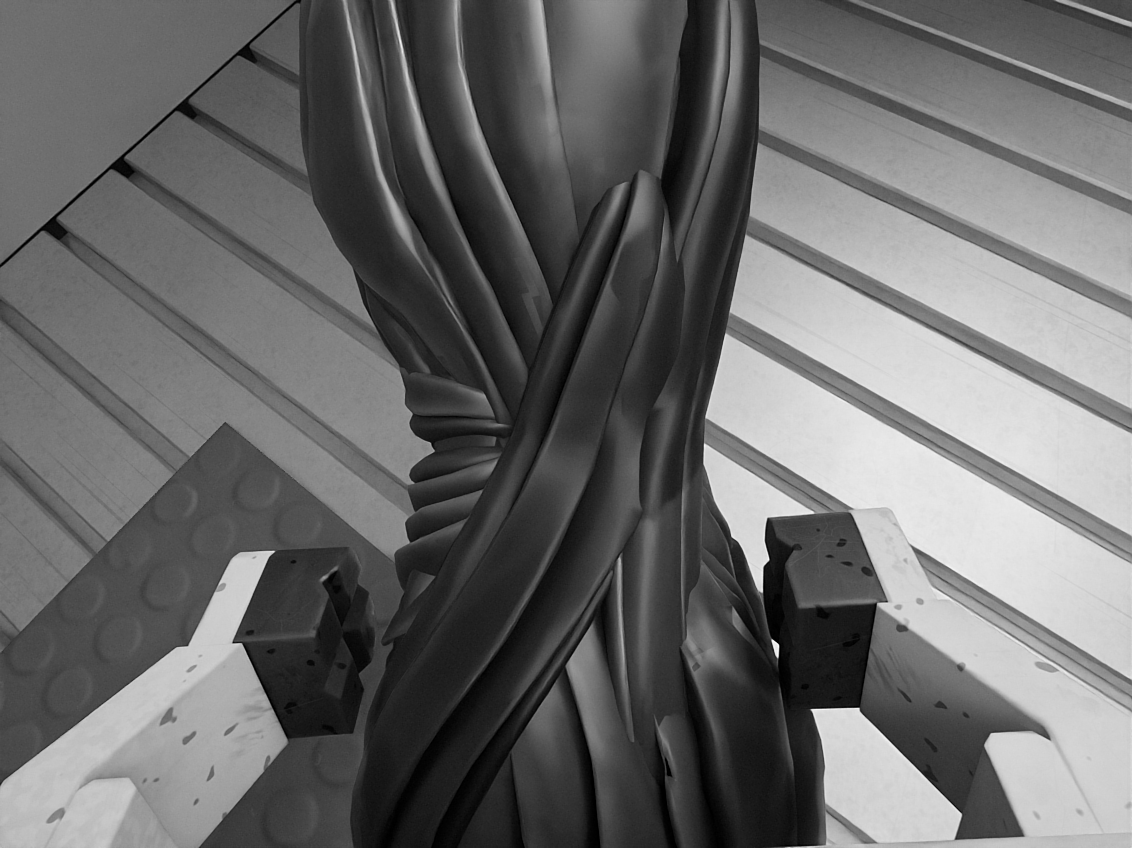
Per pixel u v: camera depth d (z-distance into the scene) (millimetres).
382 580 360
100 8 438
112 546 383
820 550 94
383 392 403
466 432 104
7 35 410
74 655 364
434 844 94
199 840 92
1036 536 336
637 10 94
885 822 302
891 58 447
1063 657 328
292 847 320
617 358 93
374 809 96
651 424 97
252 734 96
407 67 92
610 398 94
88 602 373
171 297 443
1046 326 373
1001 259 389
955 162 415
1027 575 331
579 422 94
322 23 99
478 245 96
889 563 91
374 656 347
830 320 388
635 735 91
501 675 90
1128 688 314
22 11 410
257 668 95
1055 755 70
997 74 434
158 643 361
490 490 96
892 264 396
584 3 92
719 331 102
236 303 436
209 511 384
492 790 92
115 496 398
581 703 90
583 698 90
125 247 462
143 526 385
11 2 404
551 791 89
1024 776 68
